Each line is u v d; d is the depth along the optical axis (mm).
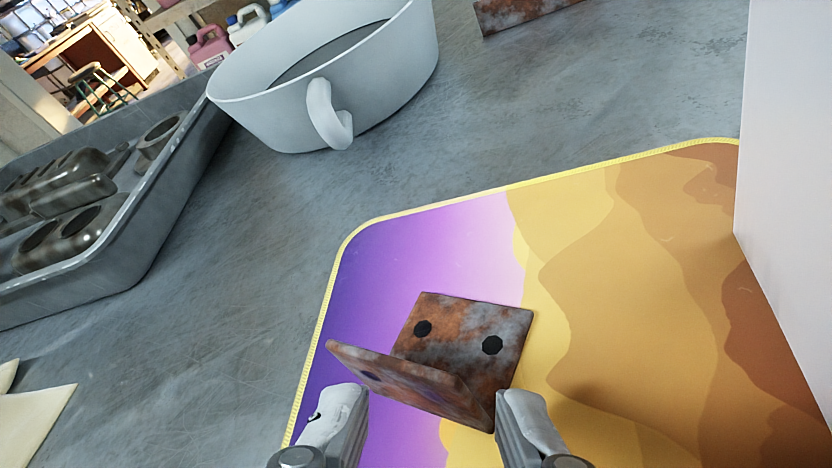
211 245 333
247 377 228
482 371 171
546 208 221
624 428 143
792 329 135
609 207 206
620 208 203
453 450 159
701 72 251
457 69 371
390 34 318
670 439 136
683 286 167
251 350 240
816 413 127
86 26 4580
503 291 197
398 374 147
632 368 155
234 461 197
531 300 189
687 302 163
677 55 270
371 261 245
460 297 204
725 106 226
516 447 105
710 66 251
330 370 205
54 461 241
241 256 307
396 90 347
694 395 142
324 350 215
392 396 175
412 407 177
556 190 227
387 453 168
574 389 157
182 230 368
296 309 248
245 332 252
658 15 308
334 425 108
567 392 158
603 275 183
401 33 326
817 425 125
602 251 191
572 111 272
